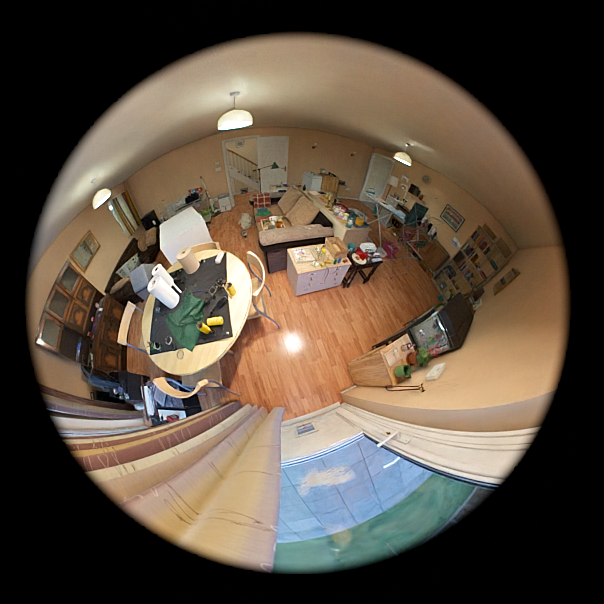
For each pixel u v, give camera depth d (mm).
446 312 612
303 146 2159
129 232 1471
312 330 1687
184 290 964
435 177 1264
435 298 2132
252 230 2586
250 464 248
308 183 2138
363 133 1161
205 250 1221
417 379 642
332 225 1657
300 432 1098
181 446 217
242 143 2520
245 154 2986
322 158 2572
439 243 2001
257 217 2020
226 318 892
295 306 1825
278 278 2019
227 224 2719
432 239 2001
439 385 394
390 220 2960
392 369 817
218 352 785
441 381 410
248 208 3135
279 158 2311
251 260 1196
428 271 2385
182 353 740
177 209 2054
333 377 1429
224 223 2747
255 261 1176
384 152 2009
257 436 517
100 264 759
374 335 1694
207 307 918
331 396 1320
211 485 106
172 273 1006
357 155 2494
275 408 1157
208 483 107
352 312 1837
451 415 186
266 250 1561
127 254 1461
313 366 1483
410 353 868
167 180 1568
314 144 2134
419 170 1521
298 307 1821
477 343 361
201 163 1721
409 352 879
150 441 133
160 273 812
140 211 1675
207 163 1802
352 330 1714
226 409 870
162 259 2160
